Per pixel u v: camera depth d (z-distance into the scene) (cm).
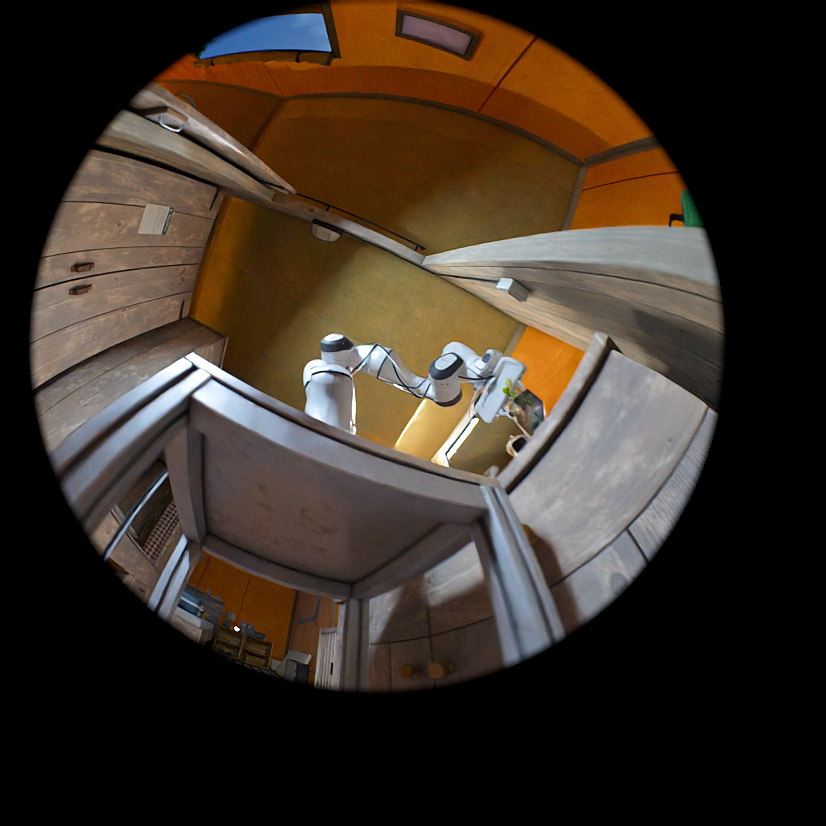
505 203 125.3
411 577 26.4
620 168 62.3
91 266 46.8
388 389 167.8
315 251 169.7
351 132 149.1
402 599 35.0
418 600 31.3
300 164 165.5
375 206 151.1
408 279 151.3
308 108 157.1
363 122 144.9
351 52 81.1
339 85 127.2
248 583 243.0
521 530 18.0
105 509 5.7
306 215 132.6
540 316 73.1
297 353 188.3
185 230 102.0
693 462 6.3
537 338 114.8
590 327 42.2
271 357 198.4
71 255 33.4
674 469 8.8
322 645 79.0
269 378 202.4
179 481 20.4
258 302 195.7
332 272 168.2
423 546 26.2
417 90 111.7
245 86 131.2
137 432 10.2
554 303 46.6
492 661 9.0
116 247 58.3
